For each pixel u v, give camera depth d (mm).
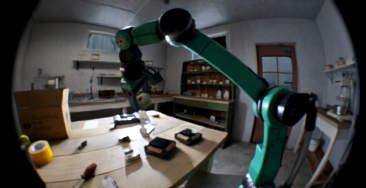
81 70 1446
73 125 408
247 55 1717
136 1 1173
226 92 1906
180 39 138
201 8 1481
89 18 1167
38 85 475
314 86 857
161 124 680
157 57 3015
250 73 138
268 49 1498
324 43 522
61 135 236
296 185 388
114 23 1669
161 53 3114
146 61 2581
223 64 145
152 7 1413
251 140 1780
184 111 2539
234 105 1906
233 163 1221
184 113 2456
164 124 684
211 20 1855
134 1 1161
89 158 223
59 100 246
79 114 1438
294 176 70
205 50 148
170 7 1463
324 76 672
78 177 121
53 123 206
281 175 680
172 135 528
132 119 651
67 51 1100
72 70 1275
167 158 333
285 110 86
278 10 958
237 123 1909
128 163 270
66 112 319
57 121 229
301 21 806
